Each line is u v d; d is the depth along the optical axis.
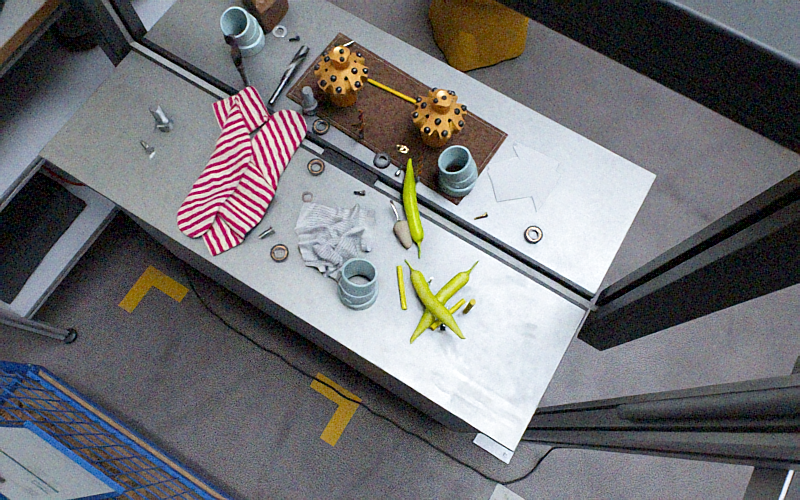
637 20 0.420
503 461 1.699
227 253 1.040
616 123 2.049
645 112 2.065
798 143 0.435
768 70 0.397
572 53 2.133
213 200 1.041
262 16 1.132
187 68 1.167
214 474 1.672
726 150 2.027
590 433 0.942
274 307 1.365
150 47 1.180
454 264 1.044
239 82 1.147
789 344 1.825
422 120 1.026
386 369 0.985
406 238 1.035
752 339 1.827
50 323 1.791
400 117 1.126
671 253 0.788
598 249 1.059
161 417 1.716
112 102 1.127
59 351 1.766
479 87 1.156
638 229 1.930
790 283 0.589
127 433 1.440
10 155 1.262
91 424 1.445
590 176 1.102
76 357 1.762
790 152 2.030
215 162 1.080
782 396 0.488
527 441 1.396
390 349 0.995
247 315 1.813
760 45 0.386
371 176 1.096
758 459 0.549
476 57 2.031
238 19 1.144
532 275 1.054
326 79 1.040
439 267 1.041
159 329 1.793
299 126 1.110
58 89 1.314
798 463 0.496
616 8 0.421
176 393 1.737
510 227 1.067
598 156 1.116
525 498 1.672
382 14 2.166
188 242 1.045
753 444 0.527
